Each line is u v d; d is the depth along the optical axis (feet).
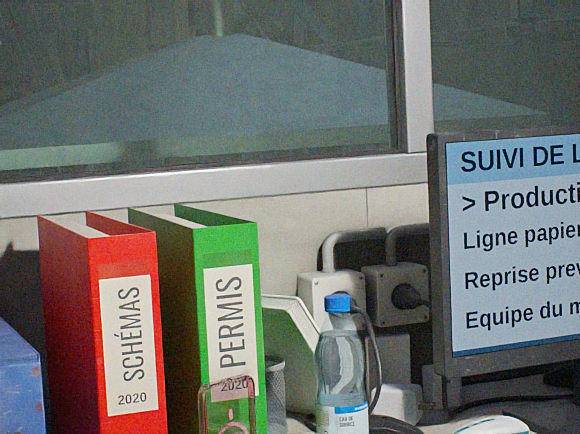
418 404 5.922
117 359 4.867
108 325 4.844
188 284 5.038
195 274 4.952
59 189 5.871
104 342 4.844
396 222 6.493
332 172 6.337
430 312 6.602
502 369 5.665
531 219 5.648
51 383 5.678
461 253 5.539
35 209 5.841
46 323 5.662
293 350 5.903
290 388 6.165
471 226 5.545
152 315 4.902
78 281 4.987
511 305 5.649
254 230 5.017
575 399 6.005
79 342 5.066
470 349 5.595
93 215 5.616
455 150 5.486
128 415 4.902
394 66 6.486
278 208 6.264
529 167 5.622
